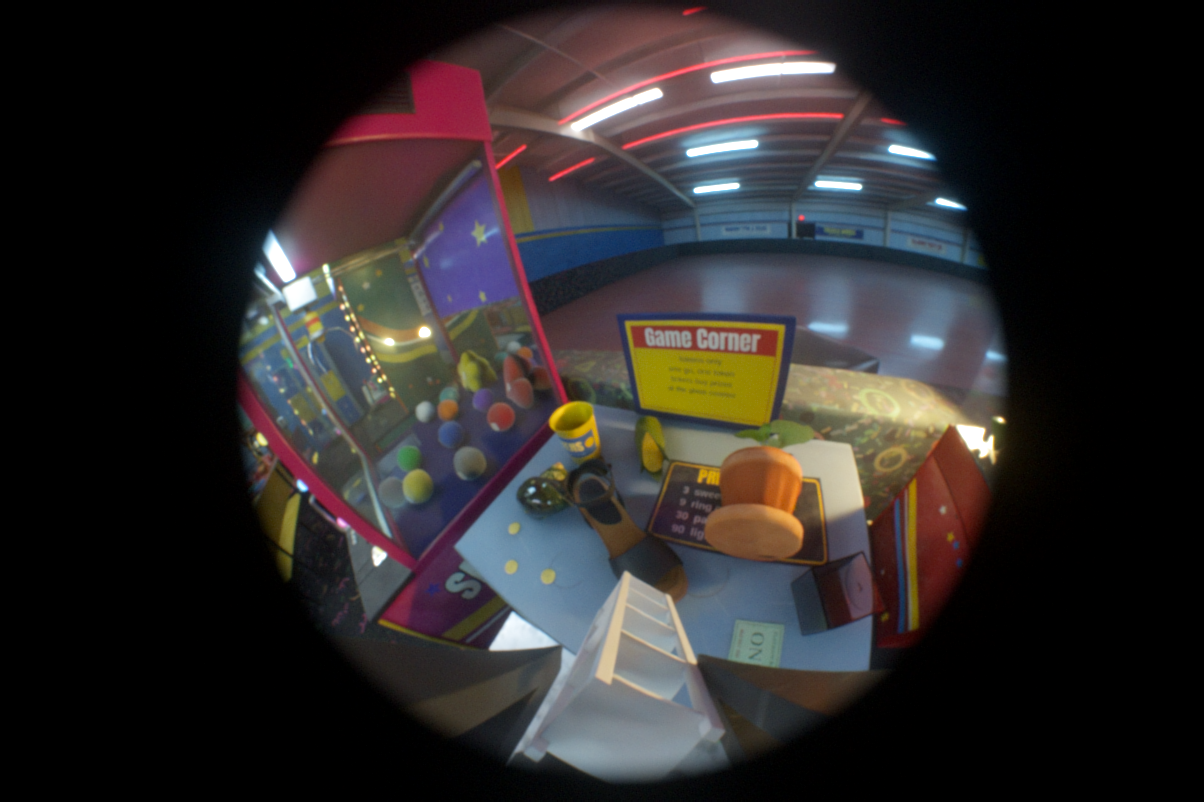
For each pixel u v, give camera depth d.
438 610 0.382
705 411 0.510
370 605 0.256
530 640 0.270
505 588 0.297
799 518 0.304
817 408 0.502
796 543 0.213
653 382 0.534
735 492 0.281
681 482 0.423
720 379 0.450
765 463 0.279
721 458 0.448
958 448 0.154
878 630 0.178
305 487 0.189
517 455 0.630
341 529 0.250
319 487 0.210
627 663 0.051
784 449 0.424
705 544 0.317
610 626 0.056
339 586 0.813
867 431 0.445
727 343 0.403
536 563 0.333
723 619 0.222
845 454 0.365
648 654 0.052
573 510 0.415
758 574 0.258
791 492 0.256
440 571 0.408
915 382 0.440
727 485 0.304
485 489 0.539
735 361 0.414
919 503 0.214
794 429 0.336
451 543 0.444
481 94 0.292
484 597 0.513
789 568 0.249
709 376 0.458
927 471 0.213
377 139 0.179
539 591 0.292
